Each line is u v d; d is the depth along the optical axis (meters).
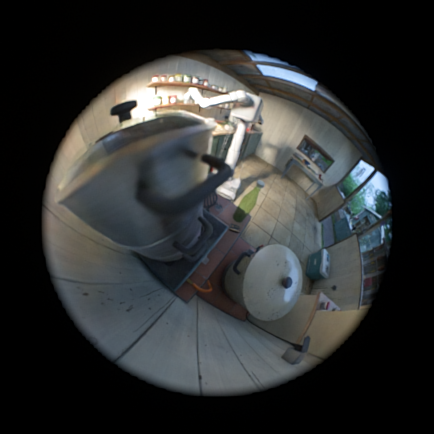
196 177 0.109
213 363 0.062
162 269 0.325
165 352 0.052
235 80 0.546
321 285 0.936
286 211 1.808
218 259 0.459
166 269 0.329
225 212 0.588
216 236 0.427
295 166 2.289
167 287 0.357
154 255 0.193
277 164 2.670
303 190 2.563
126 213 0.064
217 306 0.575
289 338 0.232
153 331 0.086
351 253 0.610
